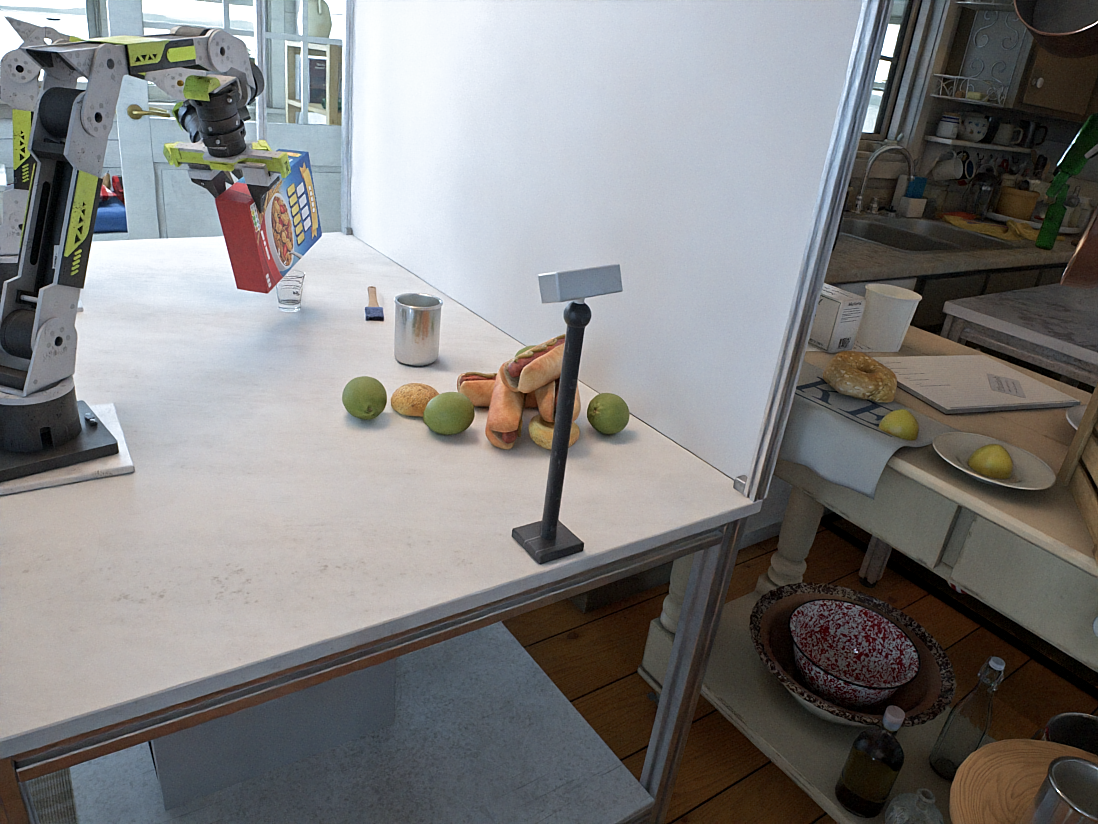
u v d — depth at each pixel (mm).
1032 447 1023
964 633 2076
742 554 2318
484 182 1468
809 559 2332
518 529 859
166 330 1309
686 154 1026
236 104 1124
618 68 1109
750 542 2350
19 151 1237
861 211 2835
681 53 1004
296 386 1162
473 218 1524
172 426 1006
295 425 1048
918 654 1459
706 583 1049
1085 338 1732
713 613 1084
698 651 1098
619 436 1131
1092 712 1840
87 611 678
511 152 1375
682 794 1512
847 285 1952
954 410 1097
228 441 987
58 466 864
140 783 1140
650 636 1635
